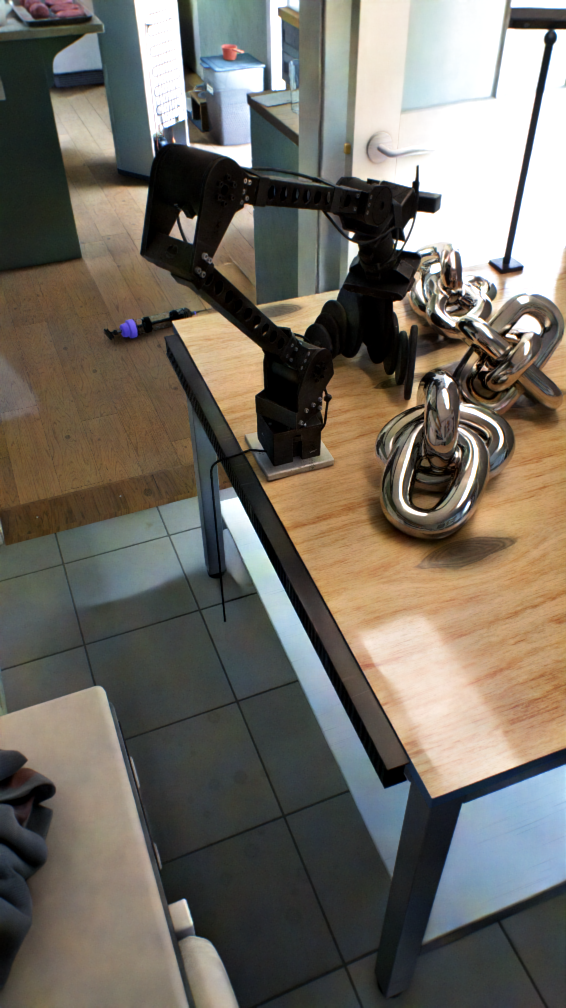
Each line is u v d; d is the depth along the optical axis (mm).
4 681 1925
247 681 1921
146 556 2234
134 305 3314
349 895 1552
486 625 1072
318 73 1789
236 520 2000
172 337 1641
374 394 1480
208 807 1685
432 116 1803
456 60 1888
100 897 606
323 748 1787
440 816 960
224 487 2451
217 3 5142
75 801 663
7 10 3118
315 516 1233
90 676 1934
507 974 1451
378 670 1018
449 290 1593
